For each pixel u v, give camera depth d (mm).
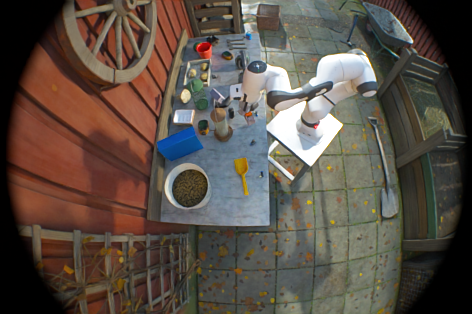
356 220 1712
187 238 1446
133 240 744
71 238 401
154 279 915
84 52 405
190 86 1052
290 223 1774
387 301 1343
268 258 1686
